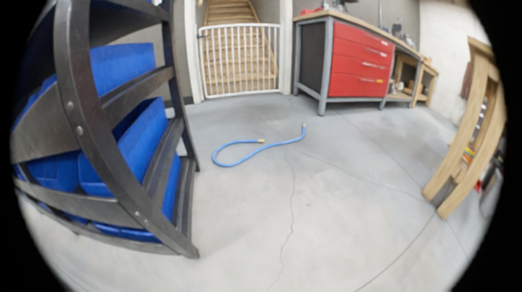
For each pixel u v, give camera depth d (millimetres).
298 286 305
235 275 349
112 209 176
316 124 1170
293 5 1226
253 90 1876
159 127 477
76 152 268
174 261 361
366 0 1202
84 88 94
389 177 649
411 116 1389
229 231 496
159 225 233
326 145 937
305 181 701
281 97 1697
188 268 349
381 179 649
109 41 323
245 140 975
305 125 1157
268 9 1719
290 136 1032
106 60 184
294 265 375
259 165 806
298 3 1217
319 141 976
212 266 370
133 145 301
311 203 593
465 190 186
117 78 235
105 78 192
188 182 564
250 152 898
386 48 1026
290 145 948
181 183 542
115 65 220
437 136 959
